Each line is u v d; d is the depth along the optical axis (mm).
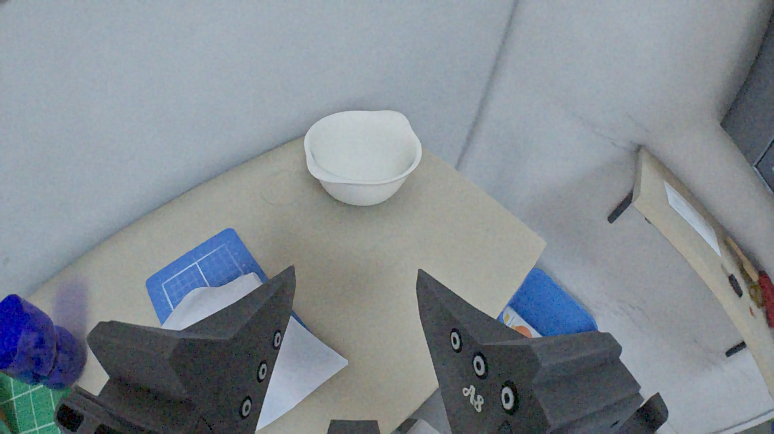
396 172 393
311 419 211
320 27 346
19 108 124
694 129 393
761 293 227
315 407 219
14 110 120
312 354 212
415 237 351
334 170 398
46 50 122
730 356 366
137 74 220
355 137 405
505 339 70
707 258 305
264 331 87
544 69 674
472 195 410
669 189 422
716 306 430
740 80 223
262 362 84
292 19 310
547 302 990
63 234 234
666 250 571
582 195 763
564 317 946
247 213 348
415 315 287
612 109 571
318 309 281
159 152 298
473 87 781
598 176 692
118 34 176
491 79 827
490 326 77
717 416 373
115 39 177
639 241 645
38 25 99
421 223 366
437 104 705
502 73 786
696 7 240
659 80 425
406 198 391
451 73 651
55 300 217
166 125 284
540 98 732
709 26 236
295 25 319
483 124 942
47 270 228
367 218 363
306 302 284
